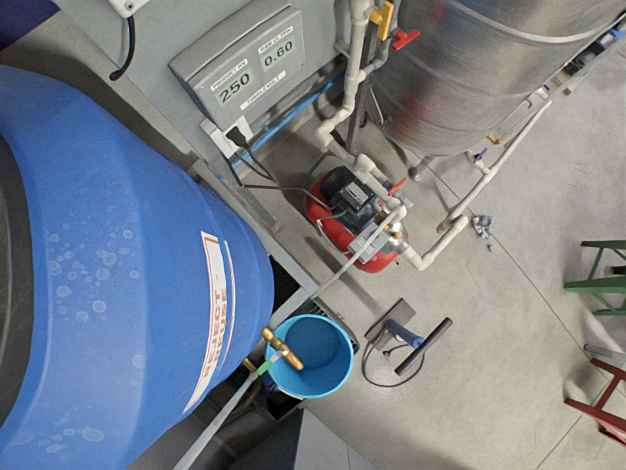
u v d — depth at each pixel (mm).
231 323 510
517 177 1616
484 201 1601
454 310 1537
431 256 1104
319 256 1575
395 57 850
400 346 1510
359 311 1542
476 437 1448
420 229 1586
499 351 1506
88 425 212
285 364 1136
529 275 1551
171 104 448
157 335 262
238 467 1211
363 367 1510
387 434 1464
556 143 1642
